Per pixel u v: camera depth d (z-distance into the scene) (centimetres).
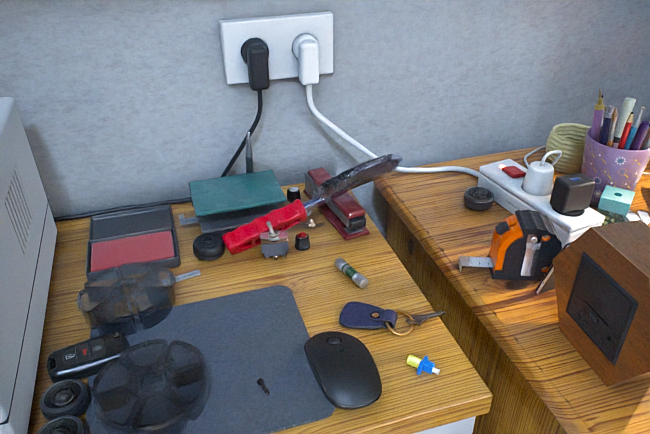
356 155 92.5
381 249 75.1
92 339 59.3
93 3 69.9
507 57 91.3
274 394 55.1
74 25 70.5
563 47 93.5
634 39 96.9
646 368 48.3
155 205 84.0
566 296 57.8
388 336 61.9
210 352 59.7
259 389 55.6
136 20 72.3
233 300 66.4
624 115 77.3
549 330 59.8
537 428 60.3
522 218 64.4
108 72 74.5
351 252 74.6
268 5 76.1
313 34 78.8
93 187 82.1
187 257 74.0
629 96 103.3
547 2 88.3
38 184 71.4
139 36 73.4
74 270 71.9
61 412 51.6
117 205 84.7
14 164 62.1
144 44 74.0
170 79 77.3
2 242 53.2
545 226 63.2
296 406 53.9
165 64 76.1
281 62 79.5
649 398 52.6
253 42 75.9
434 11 83.5
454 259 70.0
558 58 94.4
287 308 65.2
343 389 53.2
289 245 76.0
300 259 73.5
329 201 80.0
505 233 64.7
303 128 87.1
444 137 95.9
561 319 59.2
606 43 95.7
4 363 48.2
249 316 64.1
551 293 64.7
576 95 99.6
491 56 90.4
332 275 70.7
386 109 89.7
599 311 52.8
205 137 83.2
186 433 51.6
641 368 48.9
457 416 55.5
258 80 77.1
